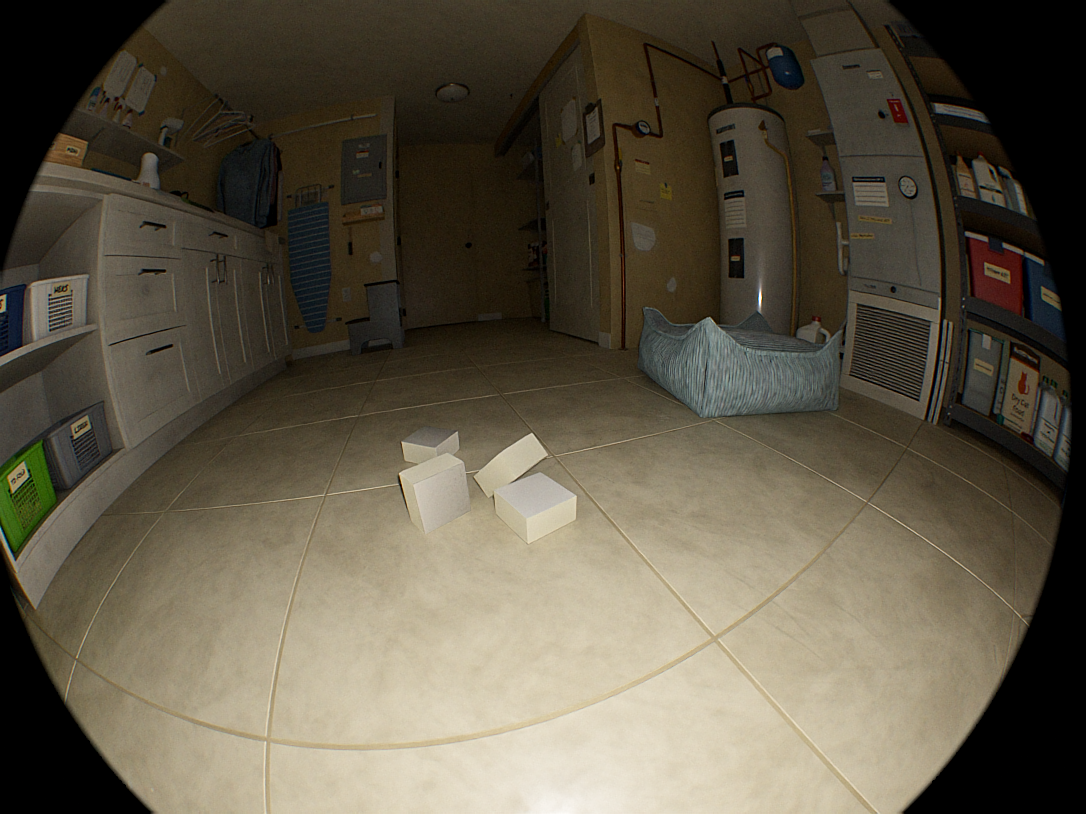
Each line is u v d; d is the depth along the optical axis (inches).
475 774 6.21
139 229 16.76
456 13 38.77
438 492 18.15
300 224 77.86
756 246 52.50
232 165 50.65
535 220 125.19
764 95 38.57
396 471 25.01
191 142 33.50
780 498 18.15
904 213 20.24
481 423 33.72
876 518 13.51
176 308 28.33
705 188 64.30
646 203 61.60
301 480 23.45
